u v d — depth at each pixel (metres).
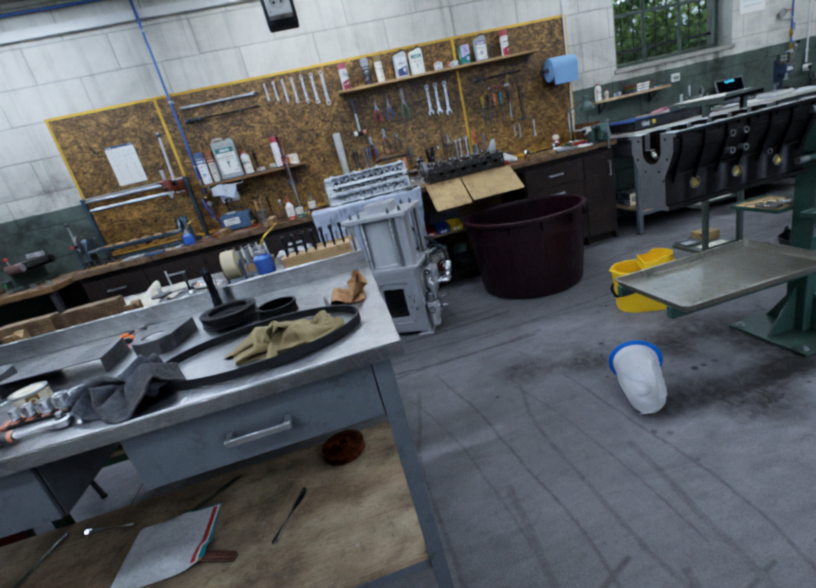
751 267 1.858
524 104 4.024
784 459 1.400
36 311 3.655
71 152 3.365
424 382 2.345
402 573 1.072
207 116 3.476
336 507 1.283
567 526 1.347
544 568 1.239
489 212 3.607
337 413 0.899
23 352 1.313
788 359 1.857
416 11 3.624
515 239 2.915
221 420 0.847
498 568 1.269
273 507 1.341
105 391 0.834
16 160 3.320
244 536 1.257
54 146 3.347
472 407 2.037
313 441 2.063
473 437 1.836
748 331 2.095
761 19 4.314
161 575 1.181
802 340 1.936
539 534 1.343
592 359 2.192
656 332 2.299
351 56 3.614
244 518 1.324
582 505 1.406
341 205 3.475
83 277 3.085
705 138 1.513
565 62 3.789
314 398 0.877
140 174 3.509
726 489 1.345
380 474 1.373
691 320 2.334
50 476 0.833
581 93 4.133
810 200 1.806
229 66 3.445
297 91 3.584
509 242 2.940
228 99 3.477
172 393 0.846
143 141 3.448
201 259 3.253
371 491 1.313
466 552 1.340
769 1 4.278
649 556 1.205
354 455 1.465
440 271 3.812
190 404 0.793
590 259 3.602
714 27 4.401
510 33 3.816
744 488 1.335
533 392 2.041
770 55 4.450
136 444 0.824
